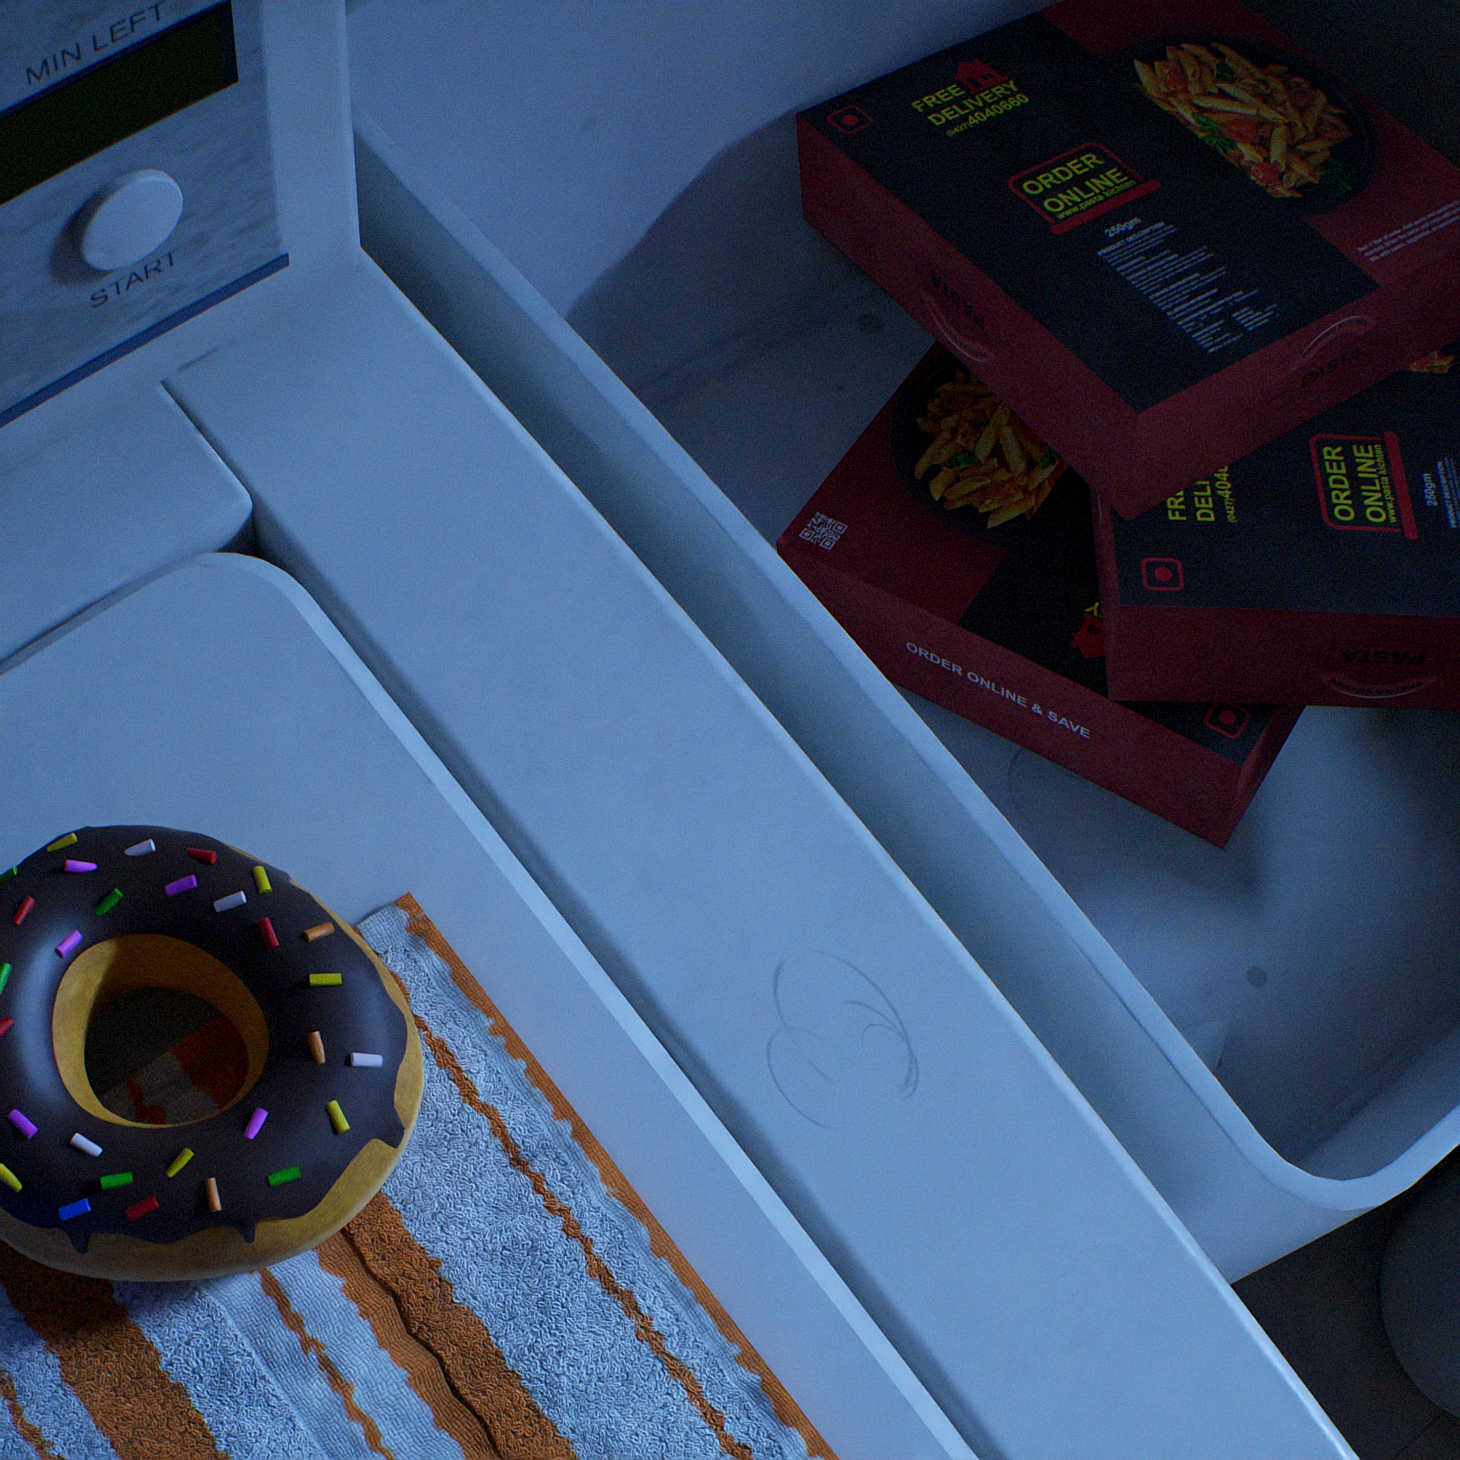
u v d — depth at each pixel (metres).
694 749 0.519
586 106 0.776
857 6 0.818
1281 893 0.924
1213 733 0.830
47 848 0.448
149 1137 0.430
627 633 0.528
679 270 0.911
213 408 0.542
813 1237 0.490
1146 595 0.787
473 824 0.500
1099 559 0.853
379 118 0.713
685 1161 0.477
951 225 0.796
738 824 0.514
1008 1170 0.493
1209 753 0.829
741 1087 0.495
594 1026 0.485
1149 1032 0.565
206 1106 0.470
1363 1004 0.911
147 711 0.502
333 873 0.492
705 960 0.503
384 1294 0.460
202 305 0.522
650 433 0.610
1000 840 0.578
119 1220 0.425
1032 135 0.814
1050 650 0.854
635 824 0.513
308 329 0.551
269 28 0.455
